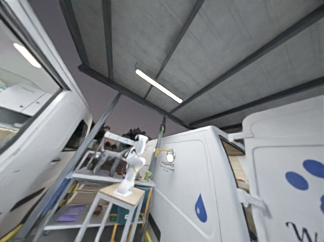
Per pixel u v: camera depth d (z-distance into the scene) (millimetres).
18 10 512
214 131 1303
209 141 1222
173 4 936
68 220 912
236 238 619
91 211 689
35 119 906
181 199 1140
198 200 956
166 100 2393
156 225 1283
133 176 935
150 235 1315
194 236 837
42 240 927
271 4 805
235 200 724
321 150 516
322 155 507
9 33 675
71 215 955
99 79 1894
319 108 576
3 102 1045
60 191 959
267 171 658
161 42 1260
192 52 1278
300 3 765
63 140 1375
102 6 1004
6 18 517
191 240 844
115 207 1062
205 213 850
